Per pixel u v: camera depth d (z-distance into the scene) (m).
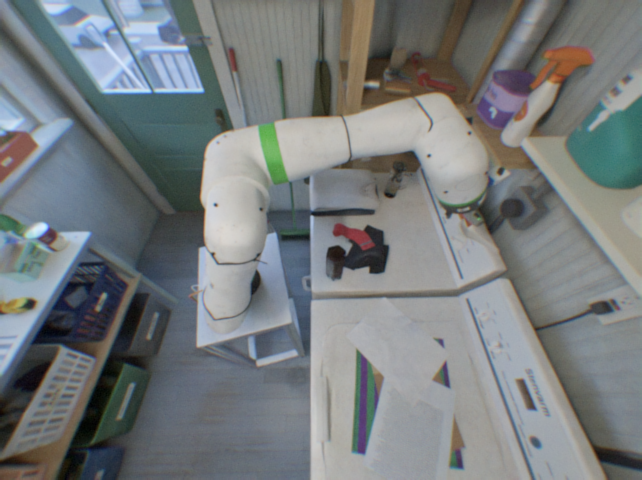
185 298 1.868
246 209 0.386
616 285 0.585
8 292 0.950
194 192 2.148
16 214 1.219
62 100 1.449
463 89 1.112
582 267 0.660
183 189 2.108
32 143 1.236
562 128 0.707
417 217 1.135
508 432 0.683
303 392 1.530
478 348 0.806
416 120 0.472
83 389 1.120
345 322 0.866
